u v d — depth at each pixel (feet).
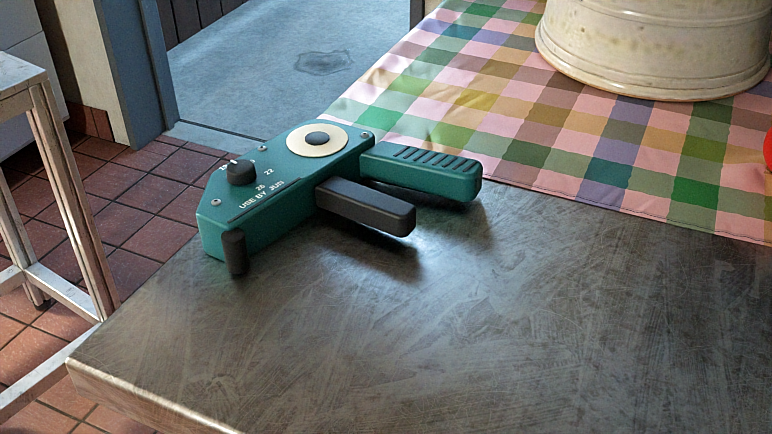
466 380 1.602
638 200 2.100
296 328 1.729
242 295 1.818
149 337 1.711
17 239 5.435
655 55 2.476
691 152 2.294
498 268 1.886
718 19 2.393
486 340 1.693
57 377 4.834
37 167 7.505
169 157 7.616
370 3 10.782
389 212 1.910
